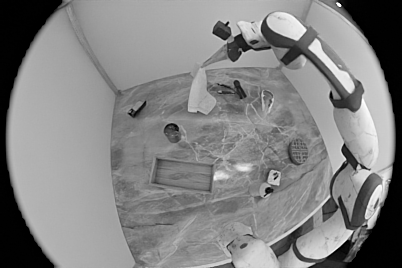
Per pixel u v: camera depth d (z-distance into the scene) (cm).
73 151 32.7
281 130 69.8
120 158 62.6
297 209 50.4
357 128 8.6
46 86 14.7
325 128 63.3
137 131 69.1
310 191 53.7
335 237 6.6
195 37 60.1
